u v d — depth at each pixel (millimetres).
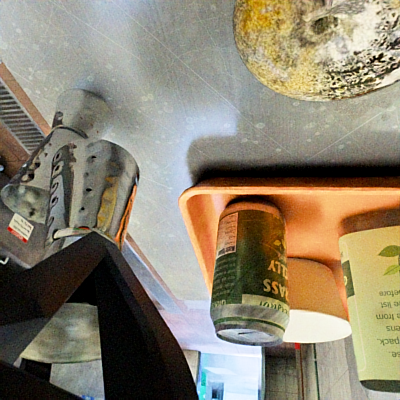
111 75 226
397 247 279
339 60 158
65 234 127
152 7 186
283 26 149
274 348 3982
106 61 217
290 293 374
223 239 295
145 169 305
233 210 305
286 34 152
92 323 134
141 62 215
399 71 159
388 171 272
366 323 259
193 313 3167
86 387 2153
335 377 1888
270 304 250
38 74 232
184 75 220
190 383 71
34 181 187
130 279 99
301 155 268
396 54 149
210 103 236
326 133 247
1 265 1765
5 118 1295
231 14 184
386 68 157
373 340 250
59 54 217
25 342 64
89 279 109
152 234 407
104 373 80
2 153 1478
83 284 106
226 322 252
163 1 183
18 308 57
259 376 5870
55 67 225
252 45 160
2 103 1232
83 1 187
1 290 57
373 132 241
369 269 280
